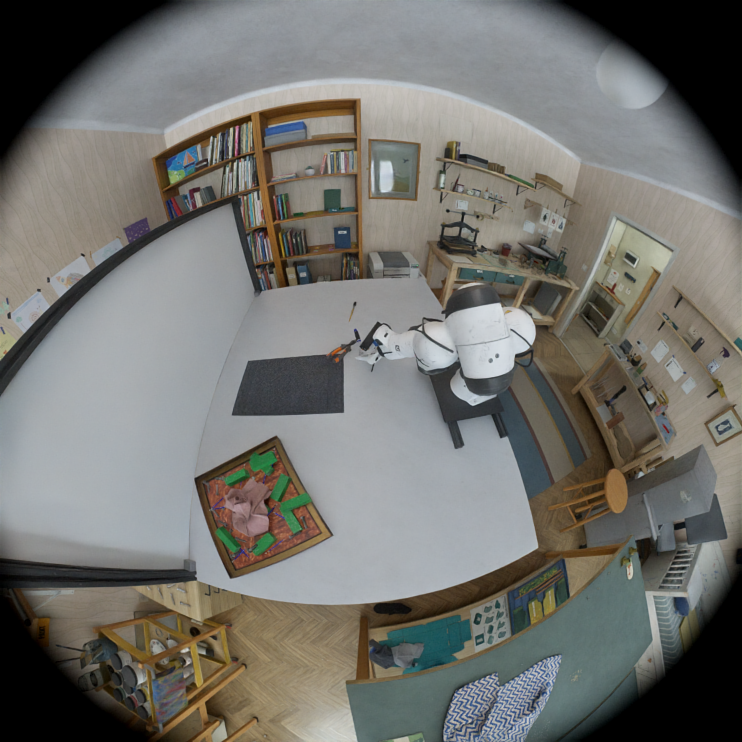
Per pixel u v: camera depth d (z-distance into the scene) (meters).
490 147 1.086
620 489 0.584
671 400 0.610
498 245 2.035
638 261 1.271
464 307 0.344
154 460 0.456
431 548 0.533
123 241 0.686
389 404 0.880
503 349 0.333
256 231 1.523
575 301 1.896
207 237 0.762
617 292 1.960
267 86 0.518
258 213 1.370
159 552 0.320
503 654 0.204
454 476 0.686
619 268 1.744
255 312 1.319
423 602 0.827
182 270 0.630
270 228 1.500
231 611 0.683
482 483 0.658
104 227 0.470
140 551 0.252
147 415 0.464
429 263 2.161
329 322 1.215
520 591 0.630
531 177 1.249
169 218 1.084
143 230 0.850
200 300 0.794
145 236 0.352
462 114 0.842
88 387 0.237
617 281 1.887
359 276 2.051
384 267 1.828
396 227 1.892
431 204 1.691
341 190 1.536
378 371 0.988
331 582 0.467
